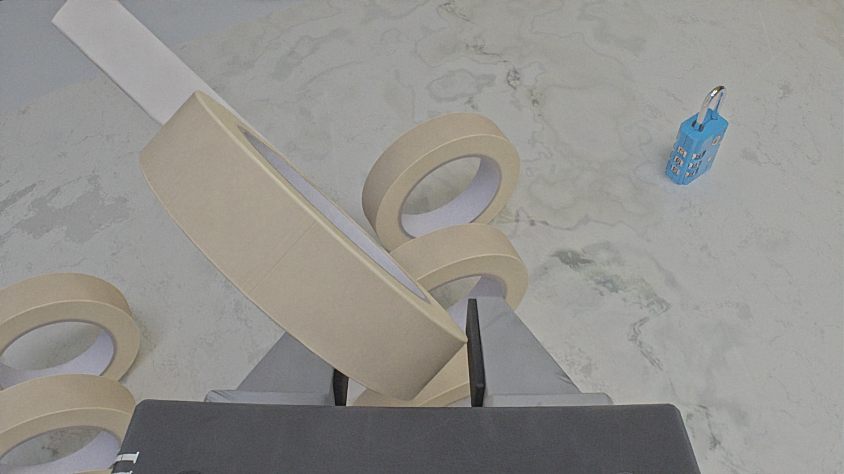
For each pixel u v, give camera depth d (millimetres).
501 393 128
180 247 380
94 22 181
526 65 459
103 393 258
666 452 92
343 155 416
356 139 424
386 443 94
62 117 460
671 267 352
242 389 127
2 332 259
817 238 357
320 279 111
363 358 118
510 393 128
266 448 93
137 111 457
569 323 336
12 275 375
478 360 138
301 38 494
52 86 485
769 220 367
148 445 92
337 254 111
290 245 110
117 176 419
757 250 355
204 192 113
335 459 92
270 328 344
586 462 91
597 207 380
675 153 374
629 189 387
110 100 467
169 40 507
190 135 119
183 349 339
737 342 322
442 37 484
